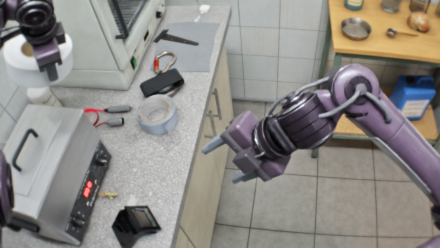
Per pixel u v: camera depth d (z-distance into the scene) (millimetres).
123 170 851
